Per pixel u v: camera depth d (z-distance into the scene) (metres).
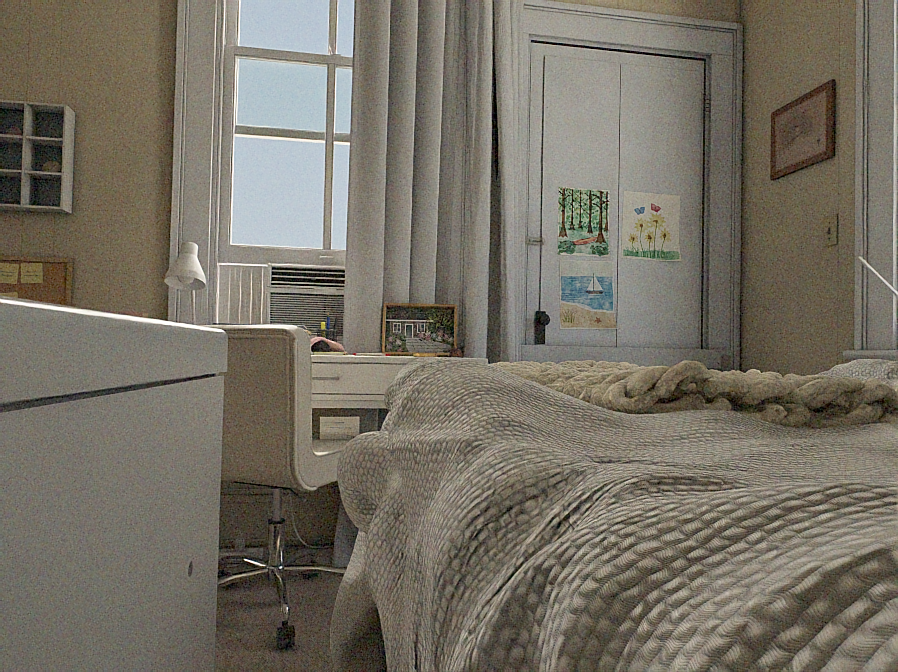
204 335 0.318
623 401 0.735
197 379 0.317
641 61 2.854
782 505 0.261
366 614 1.173
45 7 2.431
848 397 0.813
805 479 0.404
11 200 2.346
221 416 0.368
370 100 2.535
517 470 0.450
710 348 2.856
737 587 0.218
